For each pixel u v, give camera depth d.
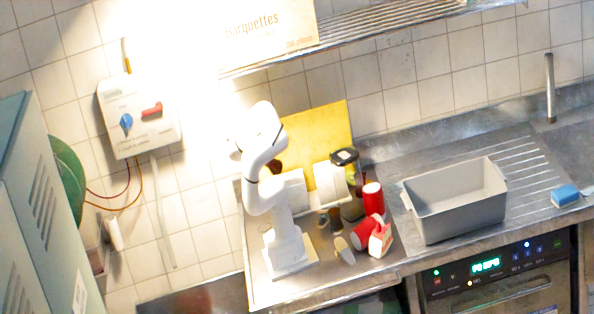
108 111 2.982
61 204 2.079
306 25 2.921
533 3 3.456
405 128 3.540
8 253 1.591
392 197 3.366
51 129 3.020
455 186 3.282
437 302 3.216
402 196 3.124
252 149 2.731
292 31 2.912
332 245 3.164
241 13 2.812
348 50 3.298
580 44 3.622
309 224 3.282
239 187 3.410
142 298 3.514
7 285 1.551
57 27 2.844
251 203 2.859
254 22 2.845
